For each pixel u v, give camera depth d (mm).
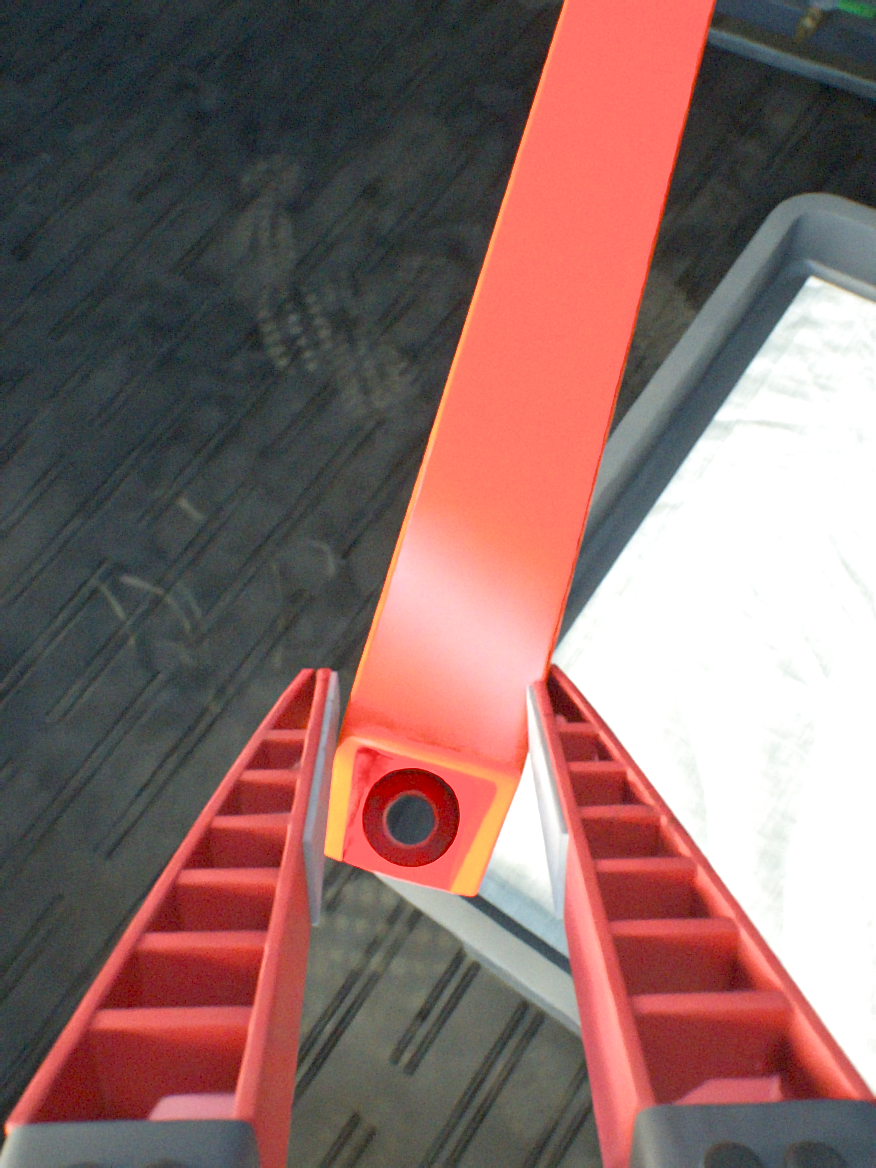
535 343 167
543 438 162
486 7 1902
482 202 1705
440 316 1616
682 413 574
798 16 1682
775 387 576
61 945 1273
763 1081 95
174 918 108
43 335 1687
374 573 1441
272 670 1396
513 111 1785
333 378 1588
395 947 1230
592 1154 1119
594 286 171
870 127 1683
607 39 187
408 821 497
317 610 1426
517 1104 1147
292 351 1619
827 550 532
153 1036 90
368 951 1232
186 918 110
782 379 578
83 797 1350
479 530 157
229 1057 92
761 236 566
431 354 1587
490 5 1904
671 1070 94
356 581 1439
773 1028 92
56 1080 84
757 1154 77
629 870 109
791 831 476
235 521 1500
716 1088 95
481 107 1797
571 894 114
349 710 147
